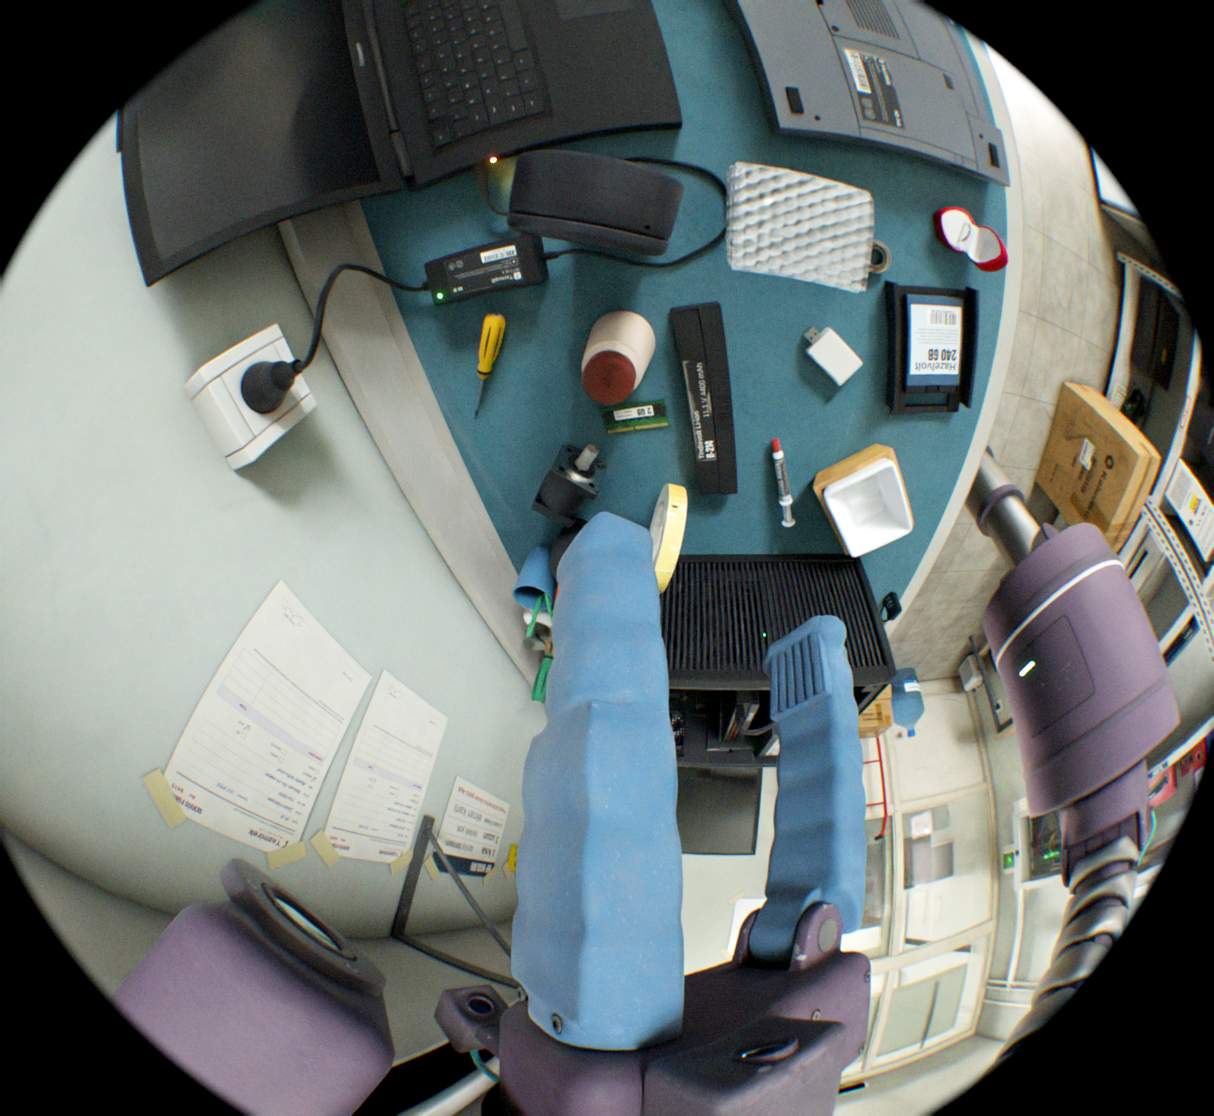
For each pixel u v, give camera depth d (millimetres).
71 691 73
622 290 291
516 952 60
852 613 400
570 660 95
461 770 500
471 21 79
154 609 148
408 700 409
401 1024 115
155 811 110
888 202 164
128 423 118
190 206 77
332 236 234
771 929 73
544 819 77
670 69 119
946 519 378
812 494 407
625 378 250
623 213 125
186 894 101
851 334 267
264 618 241
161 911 69
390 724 375
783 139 156
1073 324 421
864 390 302
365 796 319
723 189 204
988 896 950
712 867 1005
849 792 99
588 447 386
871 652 361
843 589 426
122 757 100
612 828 62
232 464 206
